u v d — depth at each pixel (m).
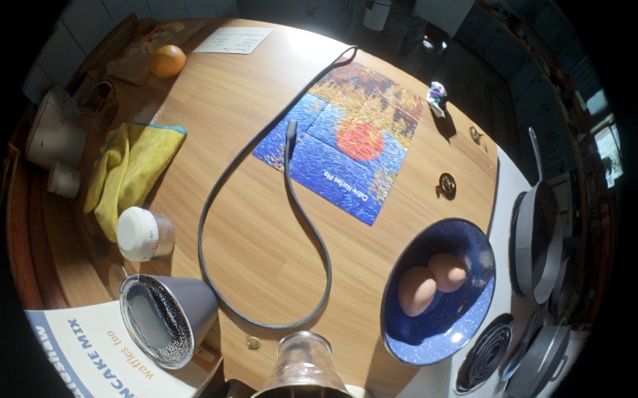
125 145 0.211
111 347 0.060
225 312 0.182
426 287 0.151
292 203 0.215
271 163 0.225
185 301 0.117
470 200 0.225
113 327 0.083
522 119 1.262
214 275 0.192
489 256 0.152
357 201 0.218
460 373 0.159
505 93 1.654
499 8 0.750
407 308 0.157
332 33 1.135
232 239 0.203
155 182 0.210
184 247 0.197
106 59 0.279
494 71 1.750
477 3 0.969
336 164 0.228
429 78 1.148
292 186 0.216
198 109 0.244
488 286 0.146
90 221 0.191
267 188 0.218
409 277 0.166
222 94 0.251
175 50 0.217
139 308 0.096
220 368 0.159
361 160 0.230
